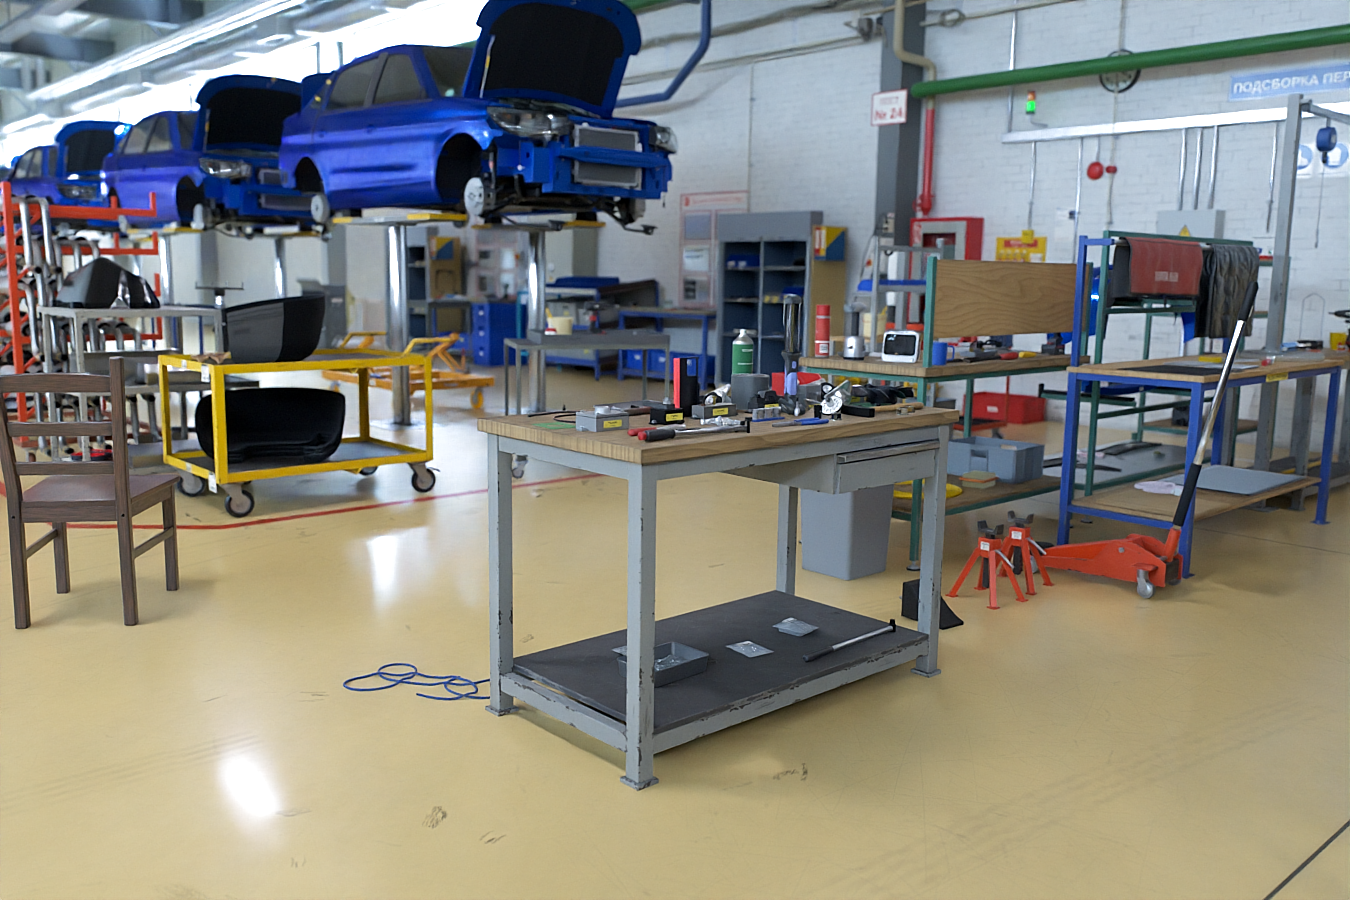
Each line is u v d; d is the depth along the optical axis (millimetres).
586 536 5403
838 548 4692
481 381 10128
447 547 5150
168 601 4260
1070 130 9576
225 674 3506
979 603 4387
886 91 10583
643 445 2672
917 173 10796
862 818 2635
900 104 10476
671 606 4289
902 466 3349
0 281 6888
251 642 3808
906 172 10680
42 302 6541
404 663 3605
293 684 3430
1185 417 7446
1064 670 3651
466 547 5155
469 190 8028
